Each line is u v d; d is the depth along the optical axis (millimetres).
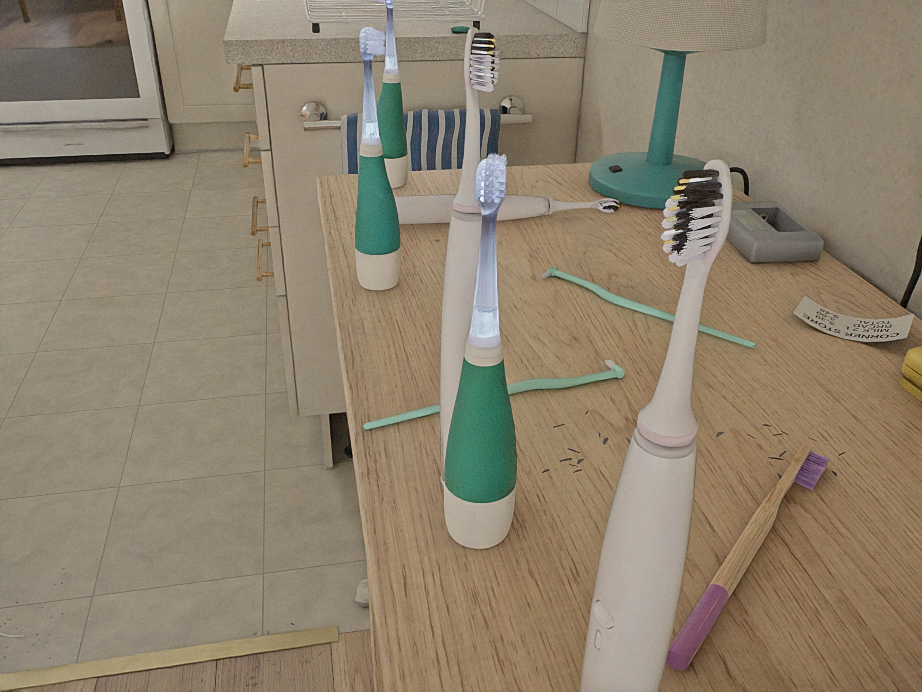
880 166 734
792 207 871
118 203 3130
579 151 1515
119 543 1590
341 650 1386
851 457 492
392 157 857
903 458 492
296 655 1376
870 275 759
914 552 425
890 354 597
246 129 3680
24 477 1752
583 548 422
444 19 1384
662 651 268
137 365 2144
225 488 1734
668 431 226
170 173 3435
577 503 452
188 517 1656
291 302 1570
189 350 2213
